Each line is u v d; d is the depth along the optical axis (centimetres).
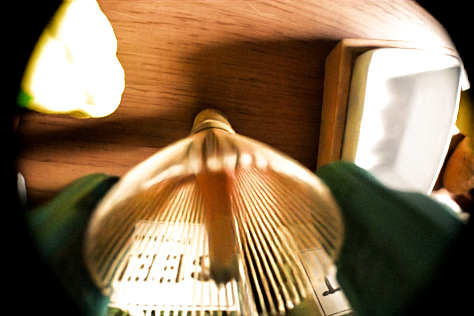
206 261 10.0
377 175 16.0
